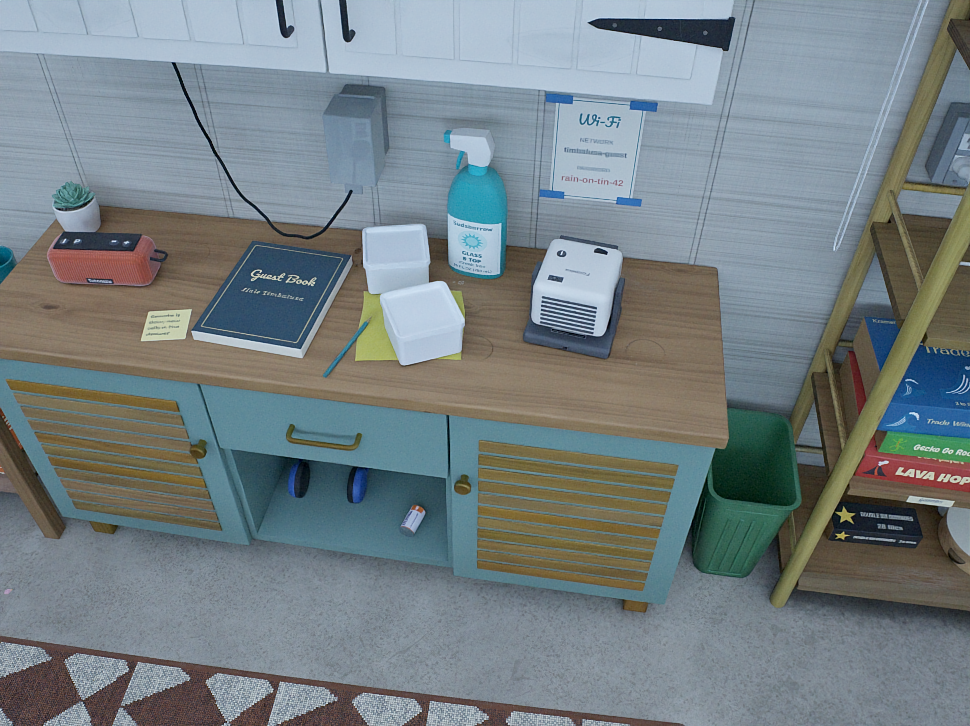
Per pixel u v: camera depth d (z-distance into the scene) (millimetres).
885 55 1295
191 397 1474
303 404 1440
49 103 1594
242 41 1237
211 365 1419
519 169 1543
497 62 1201
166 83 1527
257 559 1891
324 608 1808
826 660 1732
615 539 1567
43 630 1760
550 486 1486
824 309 1655
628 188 1530
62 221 1631
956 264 1158
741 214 1536
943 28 1226
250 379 1400
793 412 1827
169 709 1643
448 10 1159
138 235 1533
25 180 1737
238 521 1734
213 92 1526
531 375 1410
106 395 1502
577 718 1643
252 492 1739
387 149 1533
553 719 1641
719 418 1348
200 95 1535
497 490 1517
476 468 1489
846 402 1639
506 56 1193
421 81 1451
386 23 1185
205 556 1894
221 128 1578
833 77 1333
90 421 1565
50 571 1860
